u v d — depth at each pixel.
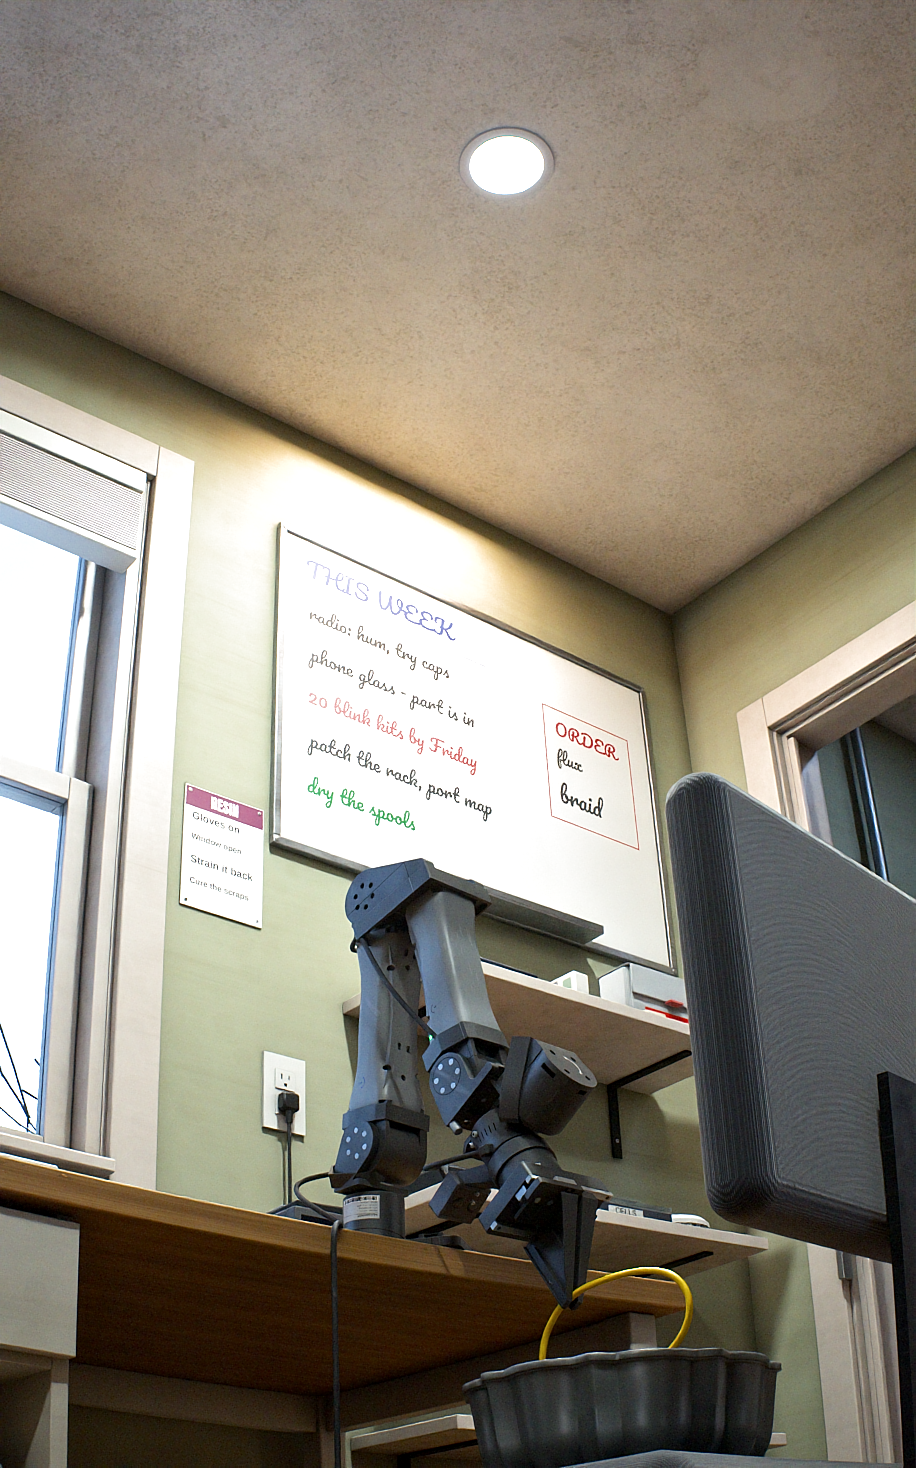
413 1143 1.611
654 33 2.296
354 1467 2.088
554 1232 1.403
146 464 2.693
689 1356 1.188
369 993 1.688
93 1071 2.136
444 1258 1.507
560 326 2.814
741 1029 1.119
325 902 2.536
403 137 2.457
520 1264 1.562
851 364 2.900
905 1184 1.168
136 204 2.542
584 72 2.358
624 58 2.336
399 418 2.996
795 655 3.181
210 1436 1.979
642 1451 1.157
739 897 1.180
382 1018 1.662
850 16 2.261
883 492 3.119
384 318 2.785
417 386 2.928
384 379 2.910
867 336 2.839
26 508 2.444
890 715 3.884
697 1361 1.193
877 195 2.563
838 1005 1.229
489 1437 1.234
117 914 2.274
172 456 2.741
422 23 2.275
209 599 2.670
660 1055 2.644
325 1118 2.345
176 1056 2.231
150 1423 1.935
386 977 1.684
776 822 1.270
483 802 2.858
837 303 2.772
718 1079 1.106
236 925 2.405
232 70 2.331
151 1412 1.875
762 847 1.235
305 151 2.472
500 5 2.251
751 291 2.749
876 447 3.089
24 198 2.513
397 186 2.540
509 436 3.047
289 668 2.704
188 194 2.532
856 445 3.084
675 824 1.226
